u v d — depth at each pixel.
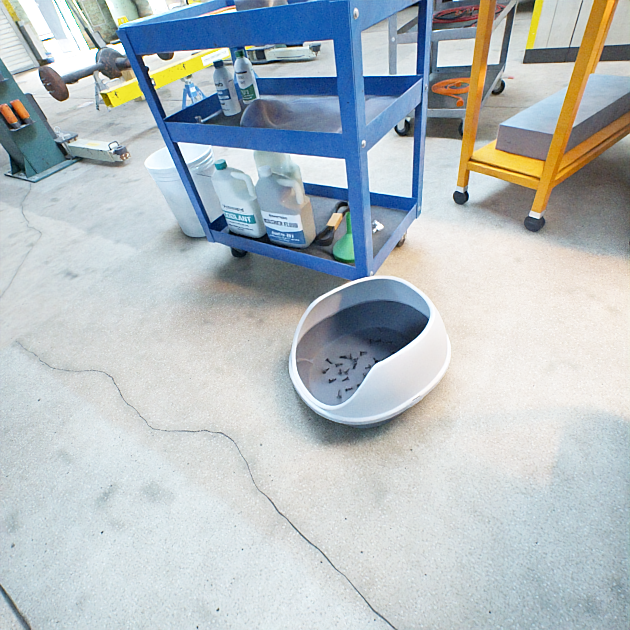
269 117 1.157
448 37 1.817
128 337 1.385
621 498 0.780
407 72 3.278
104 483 0.989
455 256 1.416
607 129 1.487
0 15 7.402
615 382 0.962
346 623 0.708
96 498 0.963
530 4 4.506
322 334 1.181
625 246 1.308
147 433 1.077
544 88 2.491
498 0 2.258
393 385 0.852
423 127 1.185
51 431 1.136
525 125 1.403
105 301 1.570
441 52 3.576
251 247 1.400
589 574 0.703
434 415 0.976
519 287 1.250
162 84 2.957
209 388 1.157
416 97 1.079
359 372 1.107
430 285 1.325
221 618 0.744
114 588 0.811
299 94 1.360
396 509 0.833
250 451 0.987
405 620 0.698
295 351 1.046
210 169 1.662
